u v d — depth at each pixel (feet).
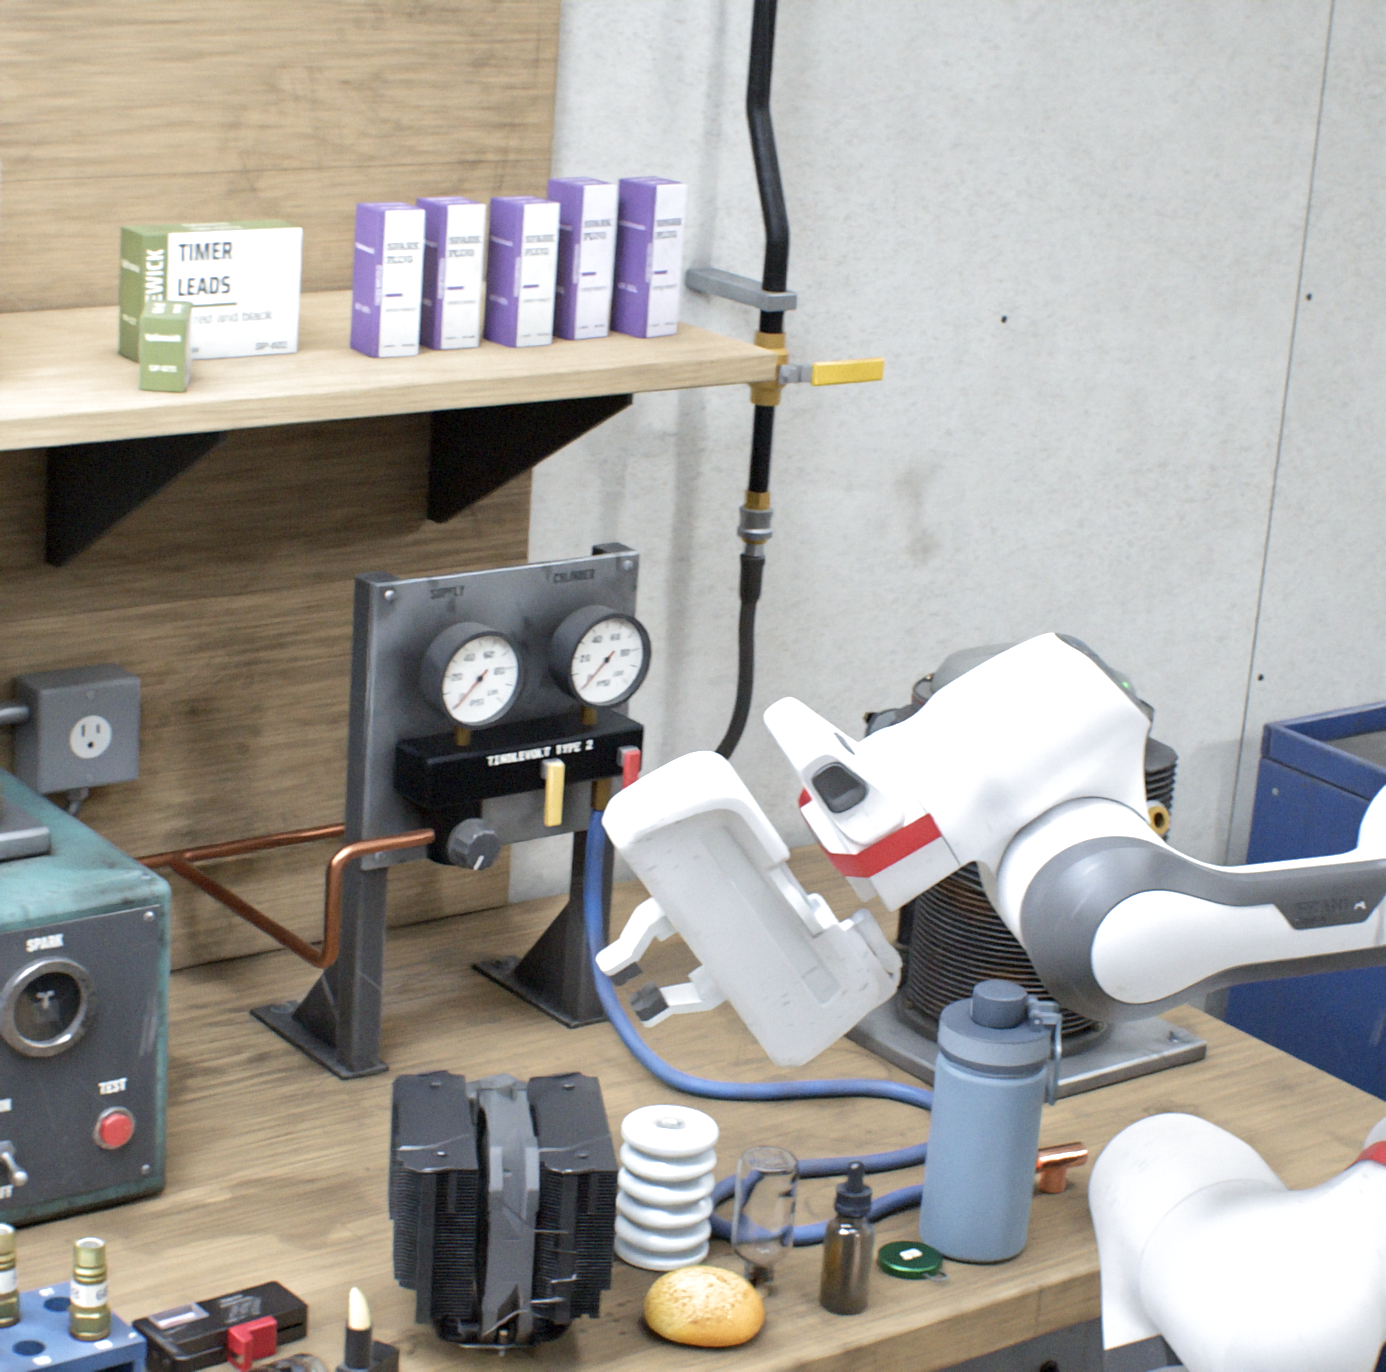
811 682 9.554
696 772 5.648
